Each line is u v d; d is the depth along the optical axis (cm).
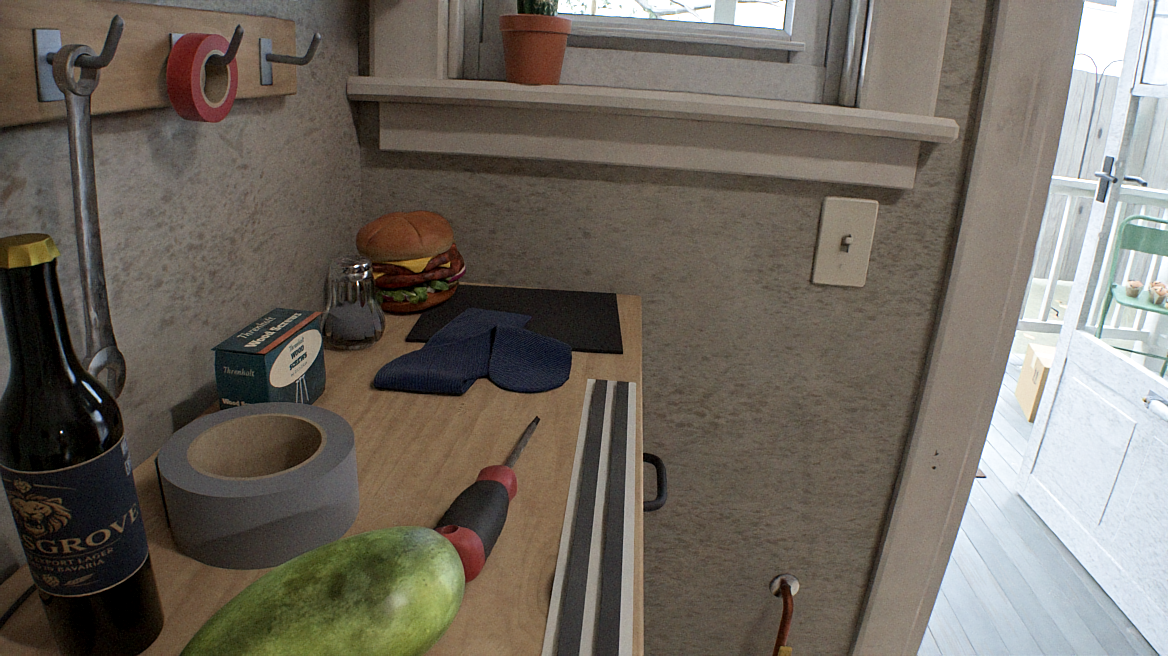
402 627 29.4
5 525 36.7
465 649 34.0
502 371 64.9
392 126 86.6
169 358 53.0
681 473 101.4
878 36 79.5
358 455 50.4
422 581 31.0
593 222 90.5
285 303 72.6
